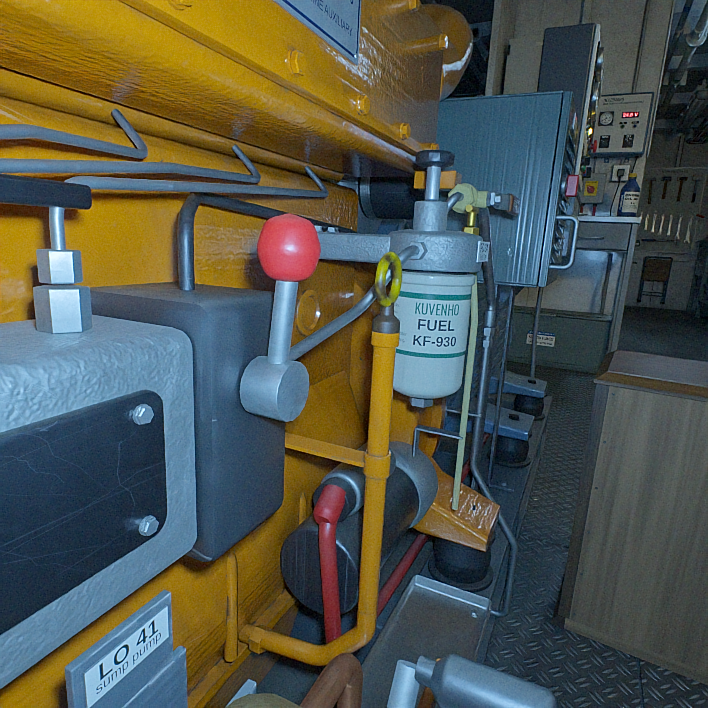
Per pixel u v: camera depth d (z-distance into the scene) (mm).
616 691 806
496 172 817
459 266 490
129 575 256
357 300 748
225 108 339
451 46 711
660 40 2735
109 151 302
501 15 2676
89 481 219
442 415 868
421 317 506
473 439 887
